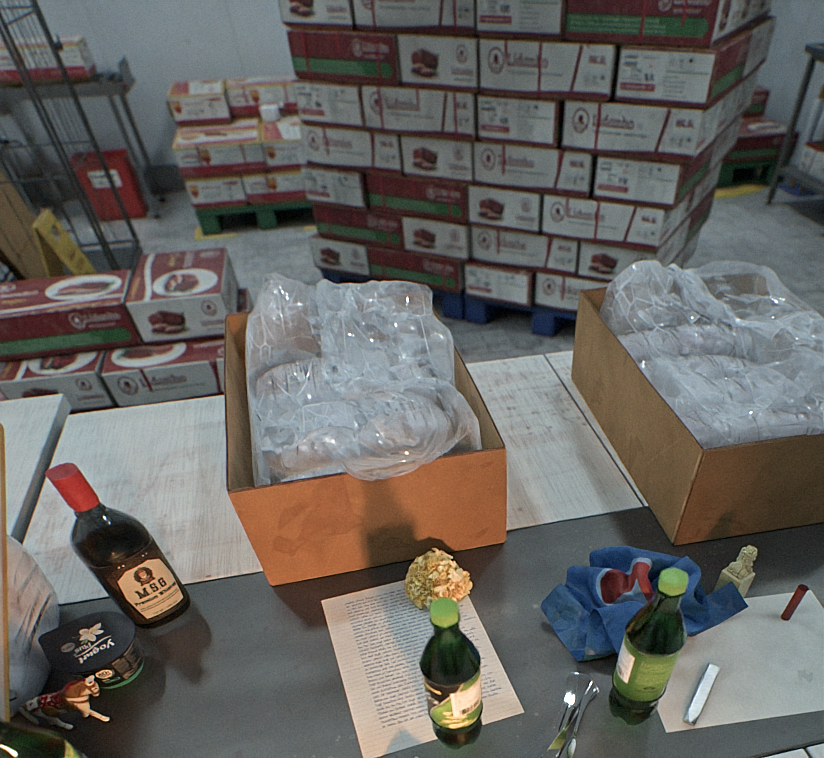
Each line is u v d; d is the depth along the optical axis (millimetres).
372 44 2542
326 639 795
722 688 739
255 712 724
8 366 2406
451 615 503
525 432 1099
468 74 2483
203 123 4225
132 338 2467
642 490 971
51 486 1011
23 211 3275
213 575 873
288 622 814
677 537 886
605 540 912
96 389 2422
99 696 741
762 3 2567
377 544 845
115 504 979
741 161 4679
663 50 2199
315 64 2688
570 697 716
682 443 814
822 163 4146
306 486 740
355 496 771
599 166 2548
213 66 4446
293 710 725
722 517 872
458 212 2922
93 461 1056
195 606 835
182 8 4191
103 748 695
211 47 4369
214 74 4480
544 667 762
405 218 3040
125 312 2390
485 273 3070
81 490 658
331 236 3296
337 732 706
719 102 2440
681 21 2123
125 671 729
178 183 4918
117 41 4238
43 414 1156
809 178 4242
